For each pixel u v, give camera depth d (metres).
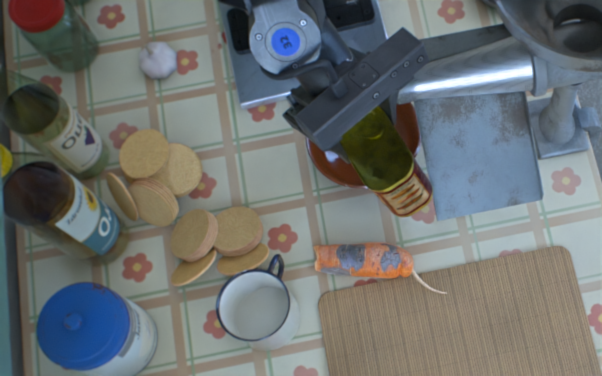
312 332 1.059
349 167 1.111
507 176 1.010
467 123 0.999
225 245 1.059
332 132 0.708
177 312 1.069
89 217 0.980
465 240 1.091
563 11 0.909
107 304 0.958
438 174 1.004
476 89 0.927
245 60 1.154
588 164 1.120
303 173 1.122
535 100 1.136
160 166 1.066
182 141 1.139
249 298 1.070
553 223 1.096
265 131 1.141
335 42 0.763
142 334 1.008
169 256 1.091
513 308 1.060
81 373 1.048
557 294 1.064
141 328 1.006
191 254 1.048
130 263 1.089
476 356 1.043
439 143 0.999
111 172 1.127
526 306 1.060
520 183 1.012
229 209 1.091
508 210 1.103
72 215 0.945
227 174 1.123
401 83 0.728
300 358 1.049
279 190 1.116
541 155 1.112
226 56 1.176
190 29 1.189
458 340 1.049
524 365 1.039
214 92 1.159
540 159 1.118
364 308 1.063
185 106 1.154
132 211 1.073
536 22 0.876
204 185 1.119
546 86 0.923
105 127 1.146
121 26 1.192
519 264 1.077
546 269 1.074
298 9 0.664
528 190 1.014
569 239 1.090
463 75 0.917
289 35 0.674
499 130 1.003
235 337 0.977
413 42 0.715
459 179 1.006
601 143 1.972
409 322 1.057
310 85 0.775
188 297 1.075
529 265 1.076
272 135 1.139
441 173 1.004
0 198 0.645
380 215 1.103
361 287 1.071
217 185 1.119
